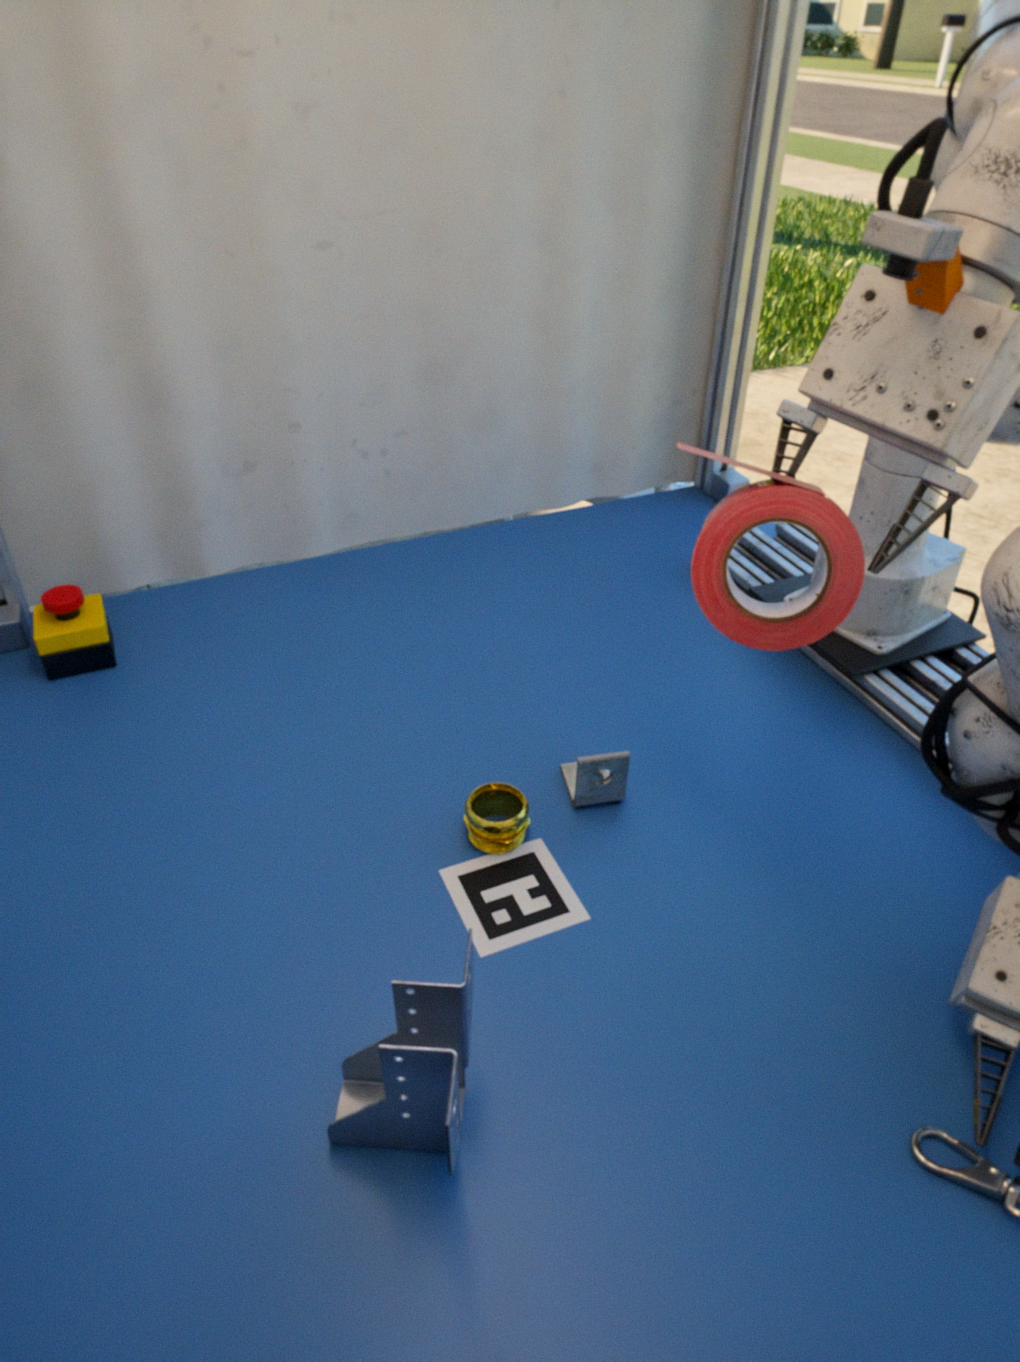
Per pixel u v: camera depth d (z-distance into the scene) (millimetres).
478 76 934
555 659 982
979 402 513
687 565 1146
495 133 972
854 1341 480
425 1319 488
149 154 861
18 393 936
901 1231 524
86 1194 538
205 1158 556
